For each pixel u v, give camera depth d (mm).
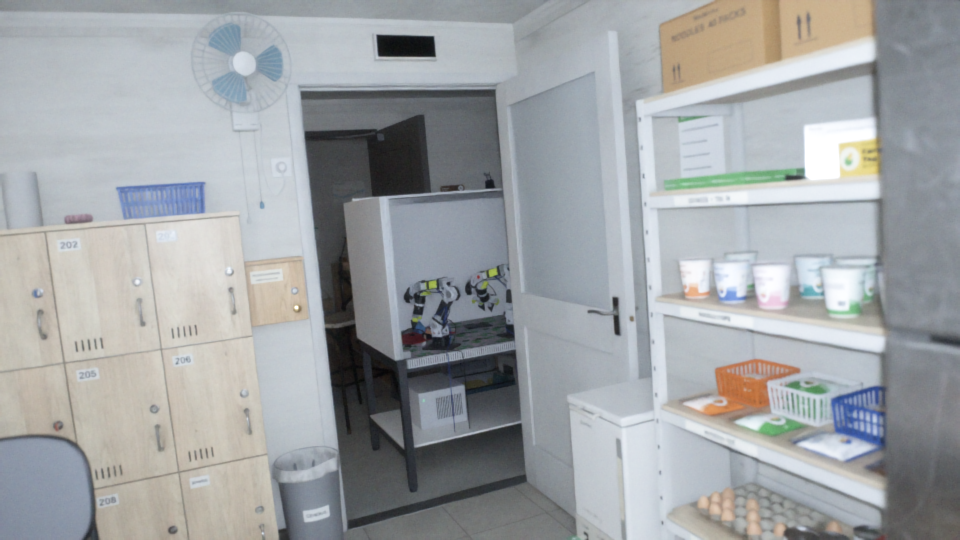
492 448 4010
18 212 2275
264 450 2548
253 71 2589
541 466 3286
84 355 2279
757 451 1602
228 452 2494
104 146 2596
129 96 2622
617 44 2373
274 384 2921
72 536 1467
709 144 2160
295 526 2723
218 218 2434
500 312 4503
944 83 793
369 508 3316
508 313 3748
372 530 3078
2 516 1431
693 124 2217
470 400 4243
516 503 3241
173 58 2679
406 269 4206
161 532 2411
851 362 1767
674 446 2052
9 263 2171
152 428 2381
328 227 7837
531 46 3150
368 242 3579
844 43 1312
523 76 2988
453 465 3792
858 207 1697
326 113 4946
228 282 2461
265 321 2765
